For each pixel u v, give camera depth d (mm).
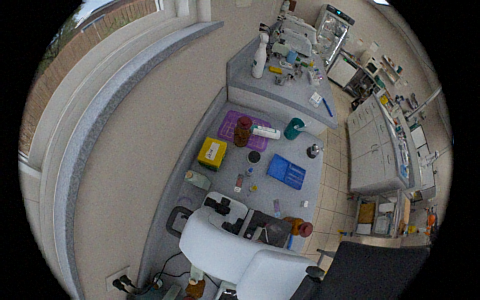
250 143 570
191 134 463
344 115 1814
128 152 194
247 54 614
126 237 210
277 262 118
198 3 153
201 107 451
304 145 590
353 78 1688
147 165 269
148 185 293
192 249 160
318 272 91
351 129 1472
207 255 150
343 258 71
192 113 405
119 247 175
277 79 536
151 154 274
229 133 581
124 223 205
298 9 1196
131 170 215
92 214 108
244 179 515
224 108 634
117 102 112
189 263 373
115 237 167
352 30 905
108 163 147
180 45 166
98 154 121
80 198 84
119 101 115
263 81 567
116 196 177
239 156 548
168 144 337
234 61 488
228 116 614
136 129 198
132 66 121
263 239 277
